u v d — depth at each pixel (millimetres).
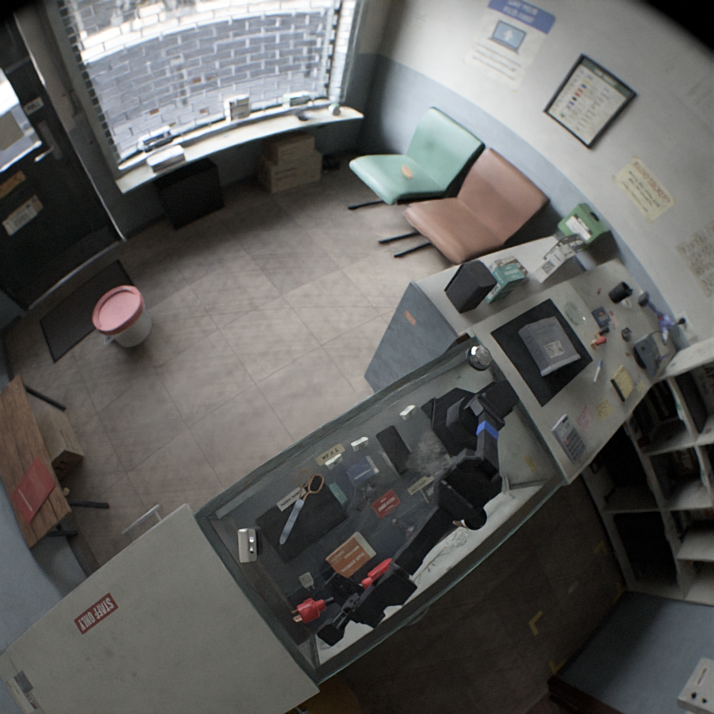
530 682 1891
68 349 1653
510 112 929
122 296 1495
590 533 2025
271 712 790
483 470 567
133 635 758
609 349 1039
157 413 1717
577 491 2030
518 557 1929
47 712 686
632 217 900
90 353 1678
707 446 1040
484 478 557
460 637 1846
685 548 1401
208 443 1745
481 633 1865
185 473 1718
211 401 1762
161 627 771
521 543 1938
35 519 1173
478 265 894
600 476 1969
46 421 1424
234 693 782
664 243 843
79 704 710
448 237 1506
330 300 1892
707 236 606
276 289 1855
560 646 1938
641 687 1275
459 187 1657
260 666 797
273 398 1806
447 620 1844
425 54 860
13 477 1171
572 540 1997
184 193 1523
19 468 1173
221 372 1779
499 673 1865
